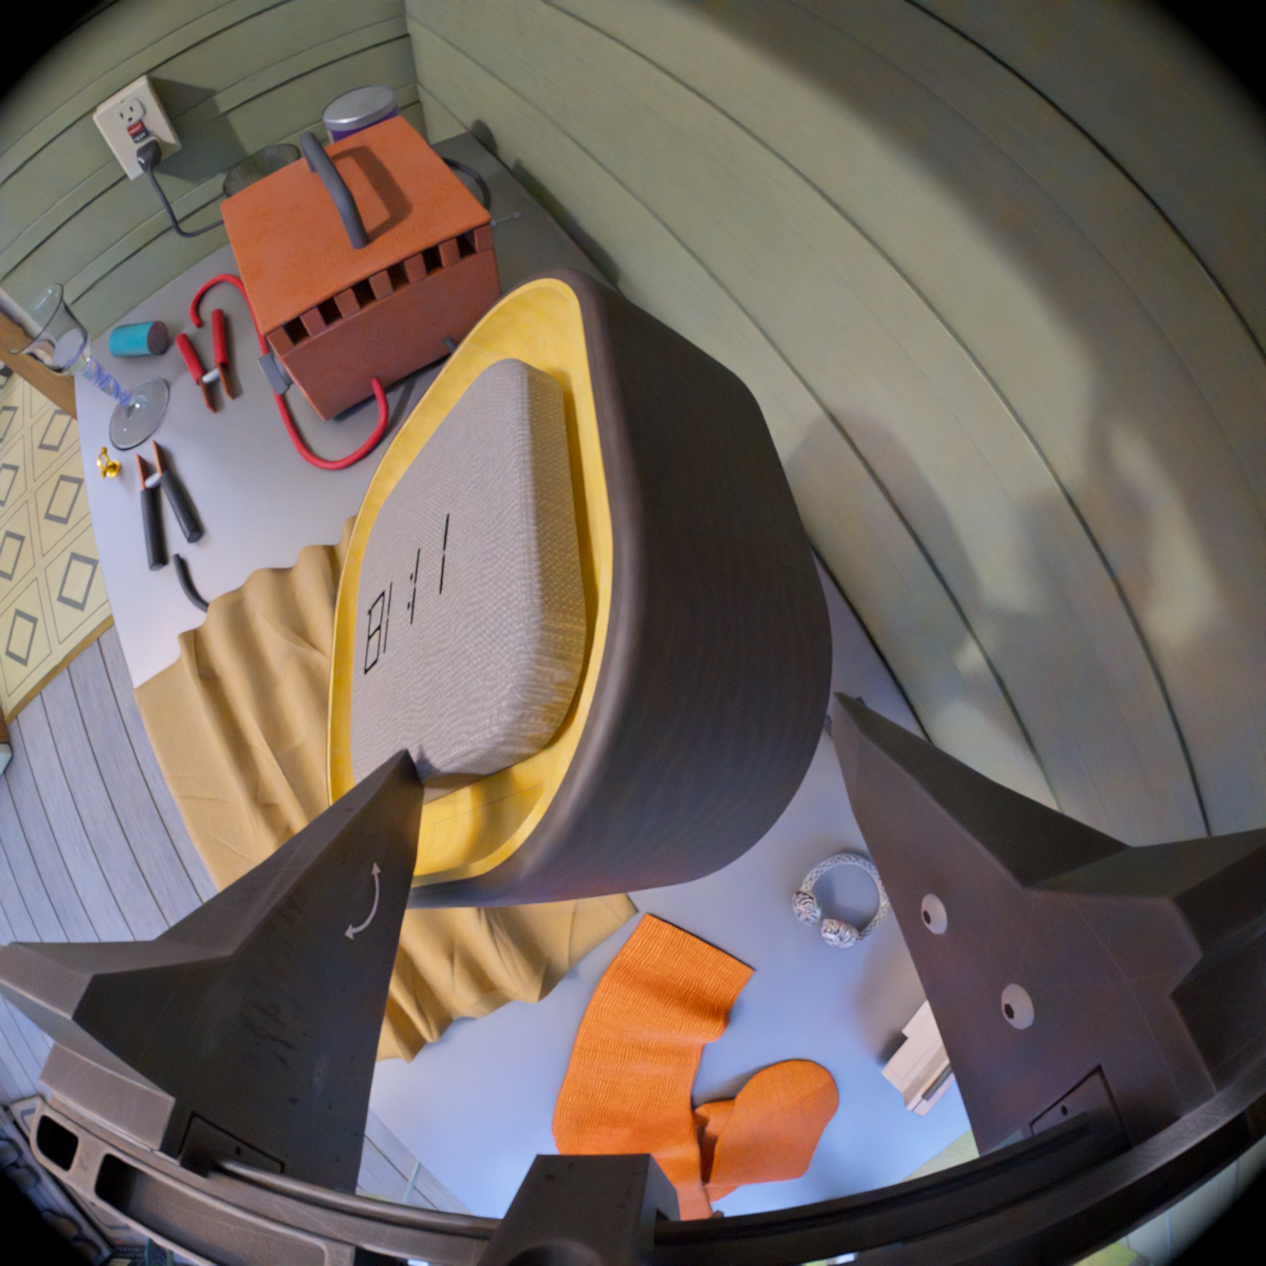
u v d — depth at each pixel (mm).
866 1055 361
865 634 429
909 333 235
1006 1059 52
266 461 401
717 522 90
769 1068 353
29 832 1021
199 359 412
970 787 70
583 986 358
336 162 315
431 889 98
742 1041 358
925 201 181
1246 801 161
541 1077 342
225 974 54
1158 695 197
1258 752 150
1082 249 136
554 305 124
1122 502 181
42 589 1144
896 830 82
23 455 1198
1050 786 303
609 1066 343
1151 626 192
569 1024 352
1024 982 50
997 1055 54
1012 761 327
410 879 100
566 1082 340
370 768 132
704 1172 316
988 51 107
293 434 400
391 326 354
